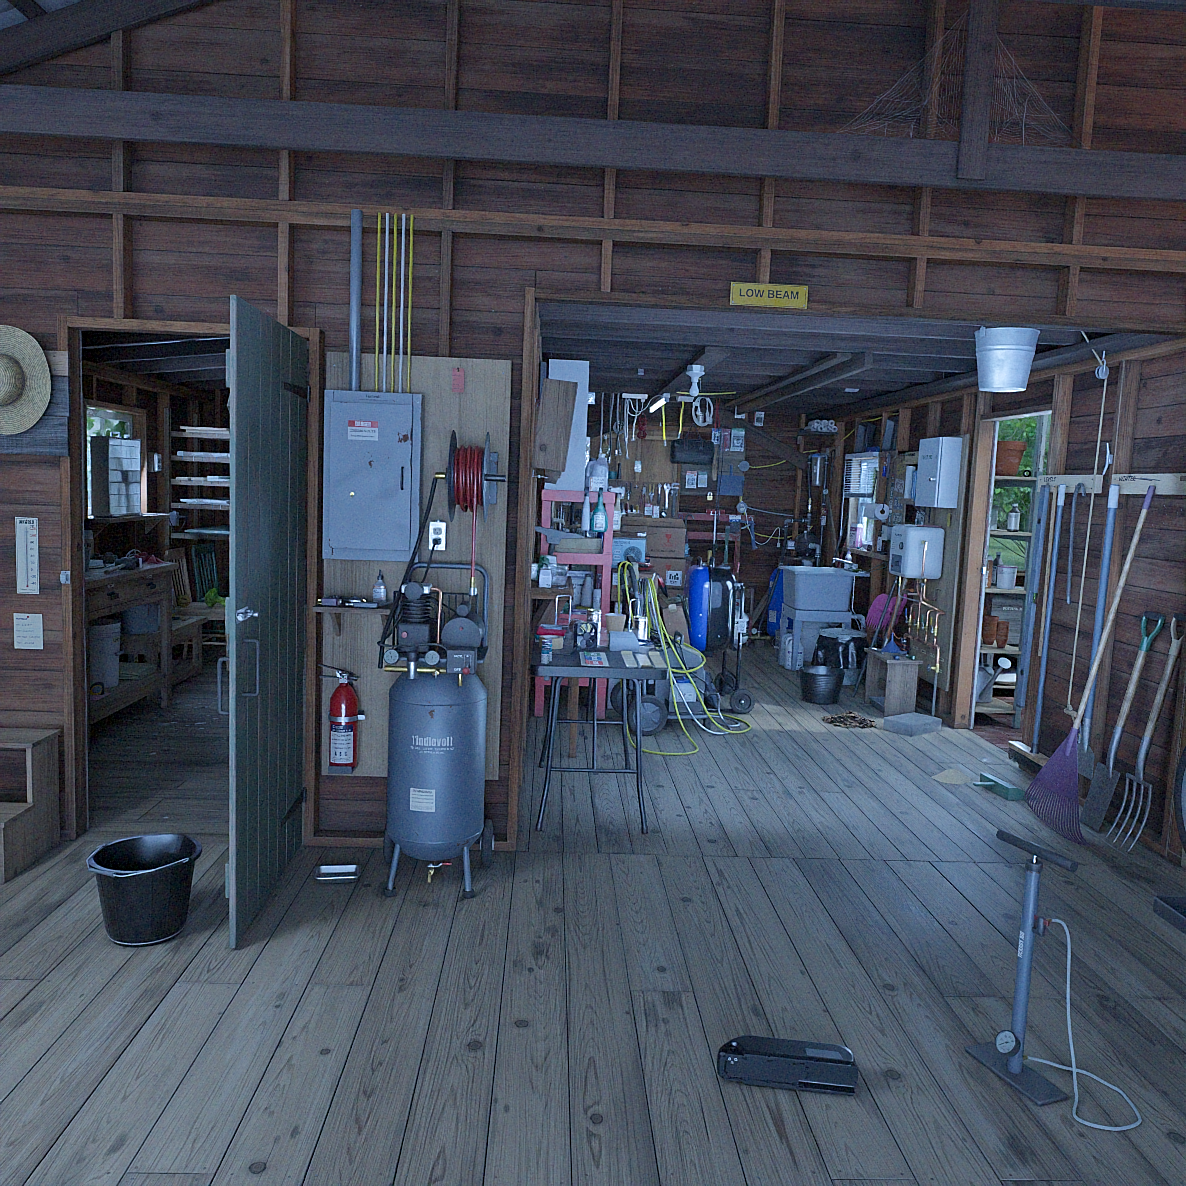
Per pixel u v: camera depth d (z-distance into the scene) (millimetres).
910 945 3316
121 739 5403
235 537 2933
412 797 3495
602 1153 2217
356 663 3883
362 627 3868
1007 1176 2197
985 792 5099
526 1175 2137
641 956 3159
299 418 3665
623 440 9826
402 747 3498
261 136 3080
